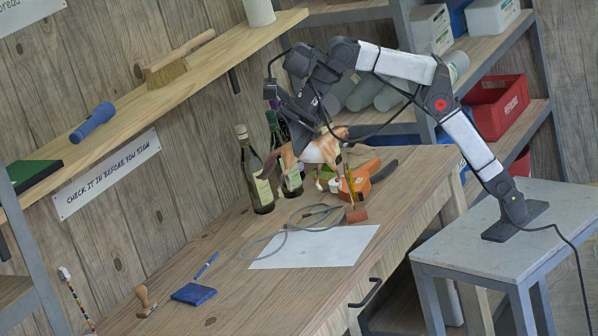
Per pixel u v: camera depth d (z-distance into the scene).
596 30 3.966
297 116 2.311
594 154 4.200
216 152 3.026
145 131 2.766
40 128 2.453
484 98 4.196
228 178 3.071
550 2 4.008
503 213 2.454
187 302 2.525
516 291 2.252
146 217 2.761
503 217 2.462
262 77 3.233
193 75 2.701
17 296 1.796
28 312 1.806
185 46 2.748
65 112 2.522
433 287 2.500
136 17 2.748
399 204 2.747
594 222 2.420
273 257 2.648
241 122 3.134
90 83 2.597
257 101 3.207
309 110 2.318
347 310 2.488
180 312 2.503
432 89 2.304
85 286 2.565
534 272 2.280
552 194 2.565
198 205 2.949
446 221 3.074
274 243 2.724
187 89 2.605
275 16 3.091
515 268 2.278
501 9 3.797
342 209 2.738
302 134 2.312
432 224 3.358
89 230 2.581
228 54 2.811
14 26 2.391
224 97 3.065
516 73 4.213
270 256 2.658
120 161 2.679
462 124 2.358
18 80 2.400
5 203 1.767
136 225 2.727
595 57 4.016
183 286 2.632
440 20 3.721
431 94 2.307
